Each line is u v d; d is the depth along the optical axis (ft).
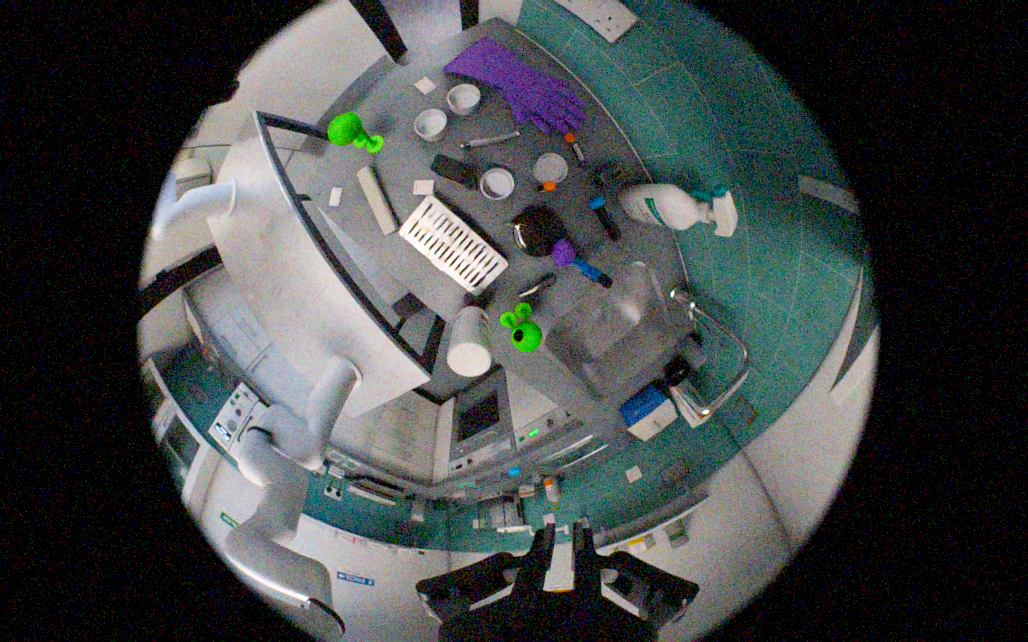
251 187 0.572
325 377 1.309
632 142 0.963
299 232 0.952
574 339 2.572
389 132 0.838
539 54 0.600
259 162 0.493
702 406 0.957
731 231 0.541
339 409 1.274
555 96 0.776
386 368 1.647
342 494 3.052
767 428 0.879
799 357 0.424
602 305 2.384
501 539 3.435
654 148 0.843
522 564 0.213
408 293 3.759
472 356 1.044
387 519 3.436
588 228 1.335
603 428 2.812
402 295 3.427
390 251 1.265
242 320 2.002
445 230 1.254
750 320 0.924
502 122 0.918
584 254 1.434
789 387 0.546
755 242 0.575
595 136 0.982
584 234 1.357
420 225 1.118
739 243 0.717
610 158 1.068
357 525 2.679
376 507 3.501
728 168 0.459
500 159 1.055
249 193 0.589
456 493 3.788
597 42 0.327
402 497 4.317
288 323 1.283
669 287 1.652
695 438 2.488
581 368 2.549
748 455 1.390
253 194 0.617
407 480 3.460
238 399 1.398
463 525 4.320
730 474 1.519
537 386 2.076
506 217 1.257
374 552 2.355
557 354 1.974
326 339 1.428
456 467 3.763
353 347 1.502
